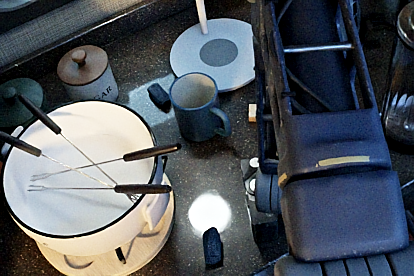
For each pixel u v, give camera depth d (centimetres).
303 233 41.5
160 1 119.1
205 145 104.1
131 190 81.3
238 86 109.1
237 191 98.2
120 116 93.7
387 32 114.8
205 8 123.9
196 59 113.6
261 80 68.3
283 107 46.3
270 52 48.7
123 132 96.3
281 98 46.6
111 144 96.9
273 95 52.8
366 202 41.6
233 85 108.8
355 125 44.6
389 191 41.8
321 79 47.8
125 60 117.9
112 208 90.0
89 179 93.5
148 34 121.3
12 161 89.3
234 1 124.2
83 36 115.9
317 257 41.1
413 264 39.7
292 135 44.8
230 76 110.1
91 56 106.2
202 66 112.4
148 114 109.4
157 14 121.3
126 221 80.7
